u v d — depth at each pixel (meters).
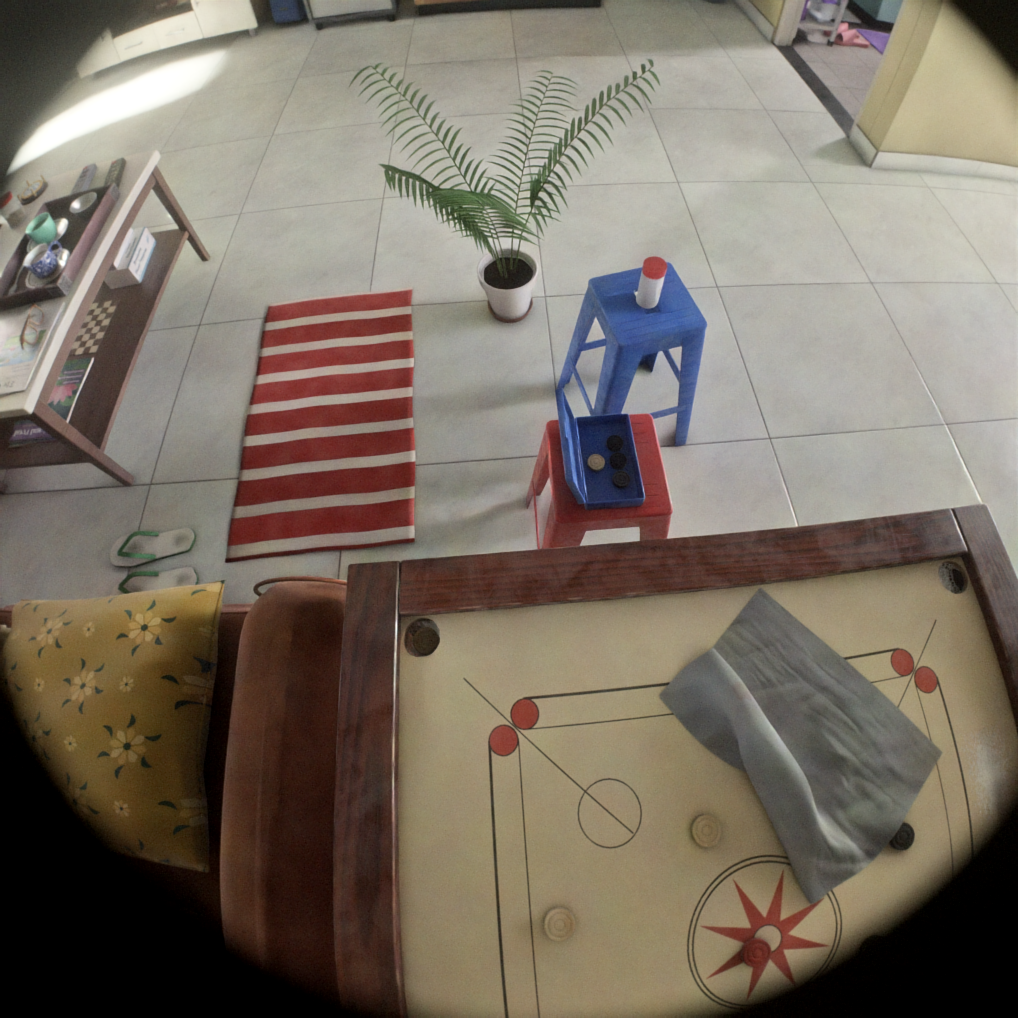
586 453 0.931
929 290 1.779
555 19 2.906
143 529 1.327
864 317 1.704
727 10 3.053
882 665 0.577
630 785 0.523
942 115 1.928
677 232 1.904
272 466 1.419
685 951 0.442
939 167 2.148
